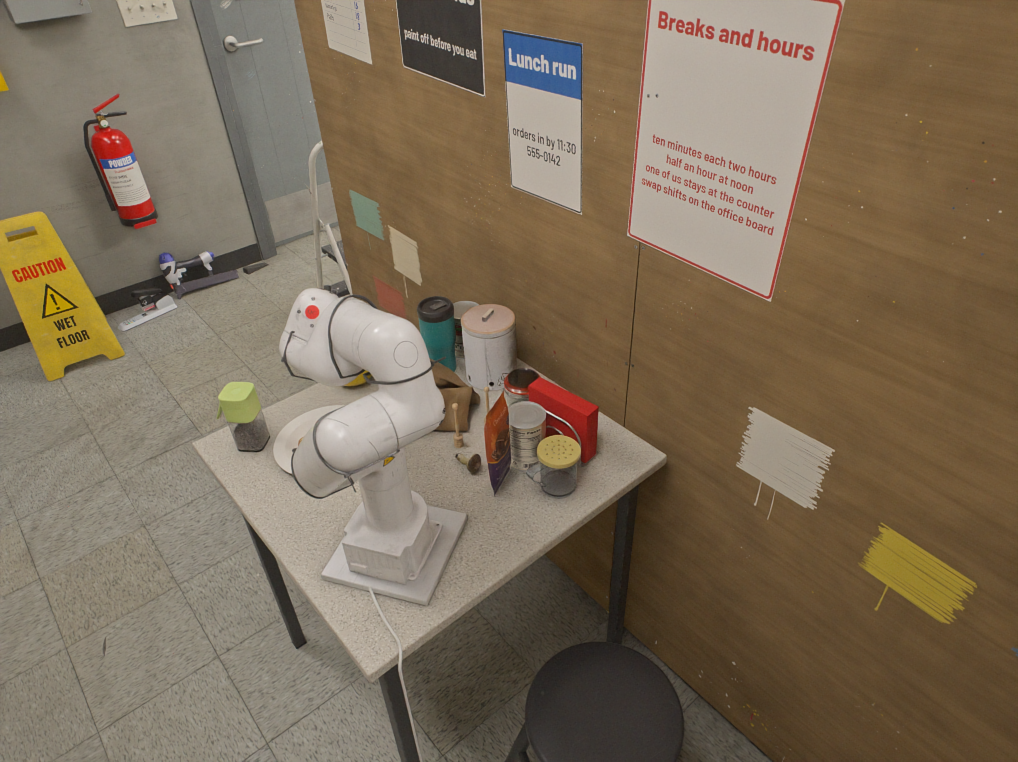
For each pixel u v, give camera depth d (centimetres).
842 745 142.7
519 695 181.3
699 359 128.0
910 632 117.2
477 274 174.5
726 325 119.7
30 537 227.8
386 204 195.9
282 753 171.9
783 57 93.0
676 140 111.6
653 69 109.4
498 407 127.5
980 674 110.1
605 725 130.0
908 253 91.3
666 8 103.3
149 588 210.8
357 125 189.7
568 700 133.8
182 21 298.6
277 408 158.1
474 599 118.1
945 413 96.5
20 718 181.1
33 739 176.8
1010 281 83.6
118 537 226.6
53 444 262.4
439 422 92.5
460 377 164.9
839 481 115.2
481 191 158.4
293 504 135.4
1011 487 93.9
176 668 190.3
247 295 342.7
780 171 100.1
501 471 133.5
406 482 114.8
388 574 118.1
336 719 178.0
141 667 190.9
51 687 187.4
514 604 202.4
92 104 291.4
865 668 128.6
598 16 113.4
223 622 200.9
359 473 105.9
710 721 174.7
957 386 93.7
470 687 183.4
